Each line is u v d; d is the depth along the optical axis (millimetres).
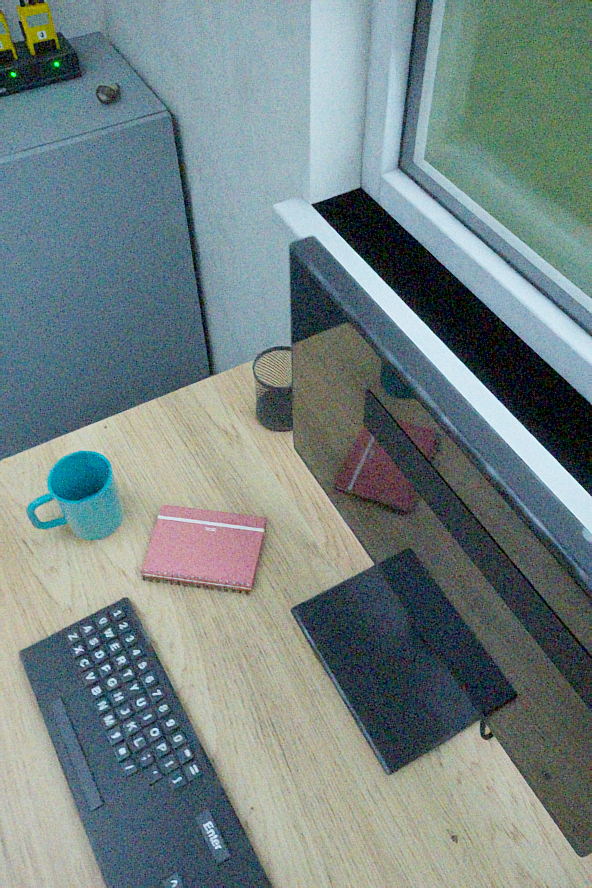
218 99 1236
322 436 822
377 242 1027
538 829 768
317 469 886
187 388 1148
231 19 1075
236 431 1095
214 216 1498
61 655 871
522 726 653
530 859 751
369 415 679
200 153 1422
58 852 761
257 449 1074
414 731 817
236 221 1393
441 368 879
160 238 1605
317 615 902
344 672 858
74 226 1484
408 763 801
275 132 1092
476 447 544
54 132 1382
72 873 749
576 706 553
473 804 782
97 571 956
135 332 1757
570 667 536
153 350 1827
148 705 831
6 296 1520
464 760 809
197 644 894
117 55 1564
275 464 1057
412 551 720
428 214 982
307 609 907
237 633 902
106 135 1385
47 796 793
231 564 946
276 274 1316
